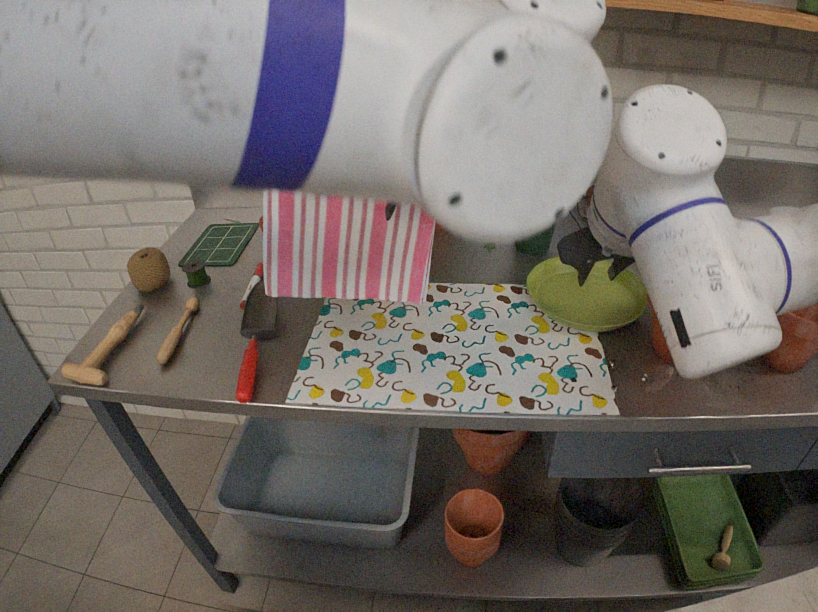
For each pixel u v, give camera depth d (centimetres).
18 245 140.1
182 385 73.5
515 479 136.6
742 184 105.5
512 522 126.0
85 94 13.0
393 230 68.8
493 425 67.7
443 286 90.7
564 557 115.2
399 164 19.0
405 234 69.2
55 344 166.0
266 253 67.7
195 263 94.9
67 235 135.8
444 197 19.7
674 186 40.7
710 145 38.9
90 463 164.4
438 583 113.7
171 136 15.2
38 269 145.5
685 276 40.2
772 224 41.8
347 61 16.2
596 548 103.0
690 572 105.2
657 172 40.0
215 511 150.2
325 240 68.3
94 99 13.2
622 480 111.5
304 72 15.7
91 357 75.0
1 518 142.5
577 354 74.9
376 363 75.5
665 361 72.8
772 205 107.3
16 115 12.4
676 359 42.1
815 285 40.5
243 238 109.0
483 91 17.7
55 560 132.1
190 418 181.4
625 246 54.0
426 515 129.2
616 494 114.0
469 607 124.3
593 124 20.7
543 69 18.2
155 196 125.8
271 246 67.1
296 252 68.6
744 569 103.3
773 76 92.2
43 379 174.5
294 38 15.2
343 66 16.2
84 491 154.4
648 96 41.1
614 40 93.6
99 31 12.3
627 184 44.2
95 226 133.3
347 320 84.1
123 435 86.1
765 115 97.5
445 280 92.7
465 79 17.4
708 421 64.0
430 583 113.8
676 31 90.7
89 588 125.9
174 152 15.8
